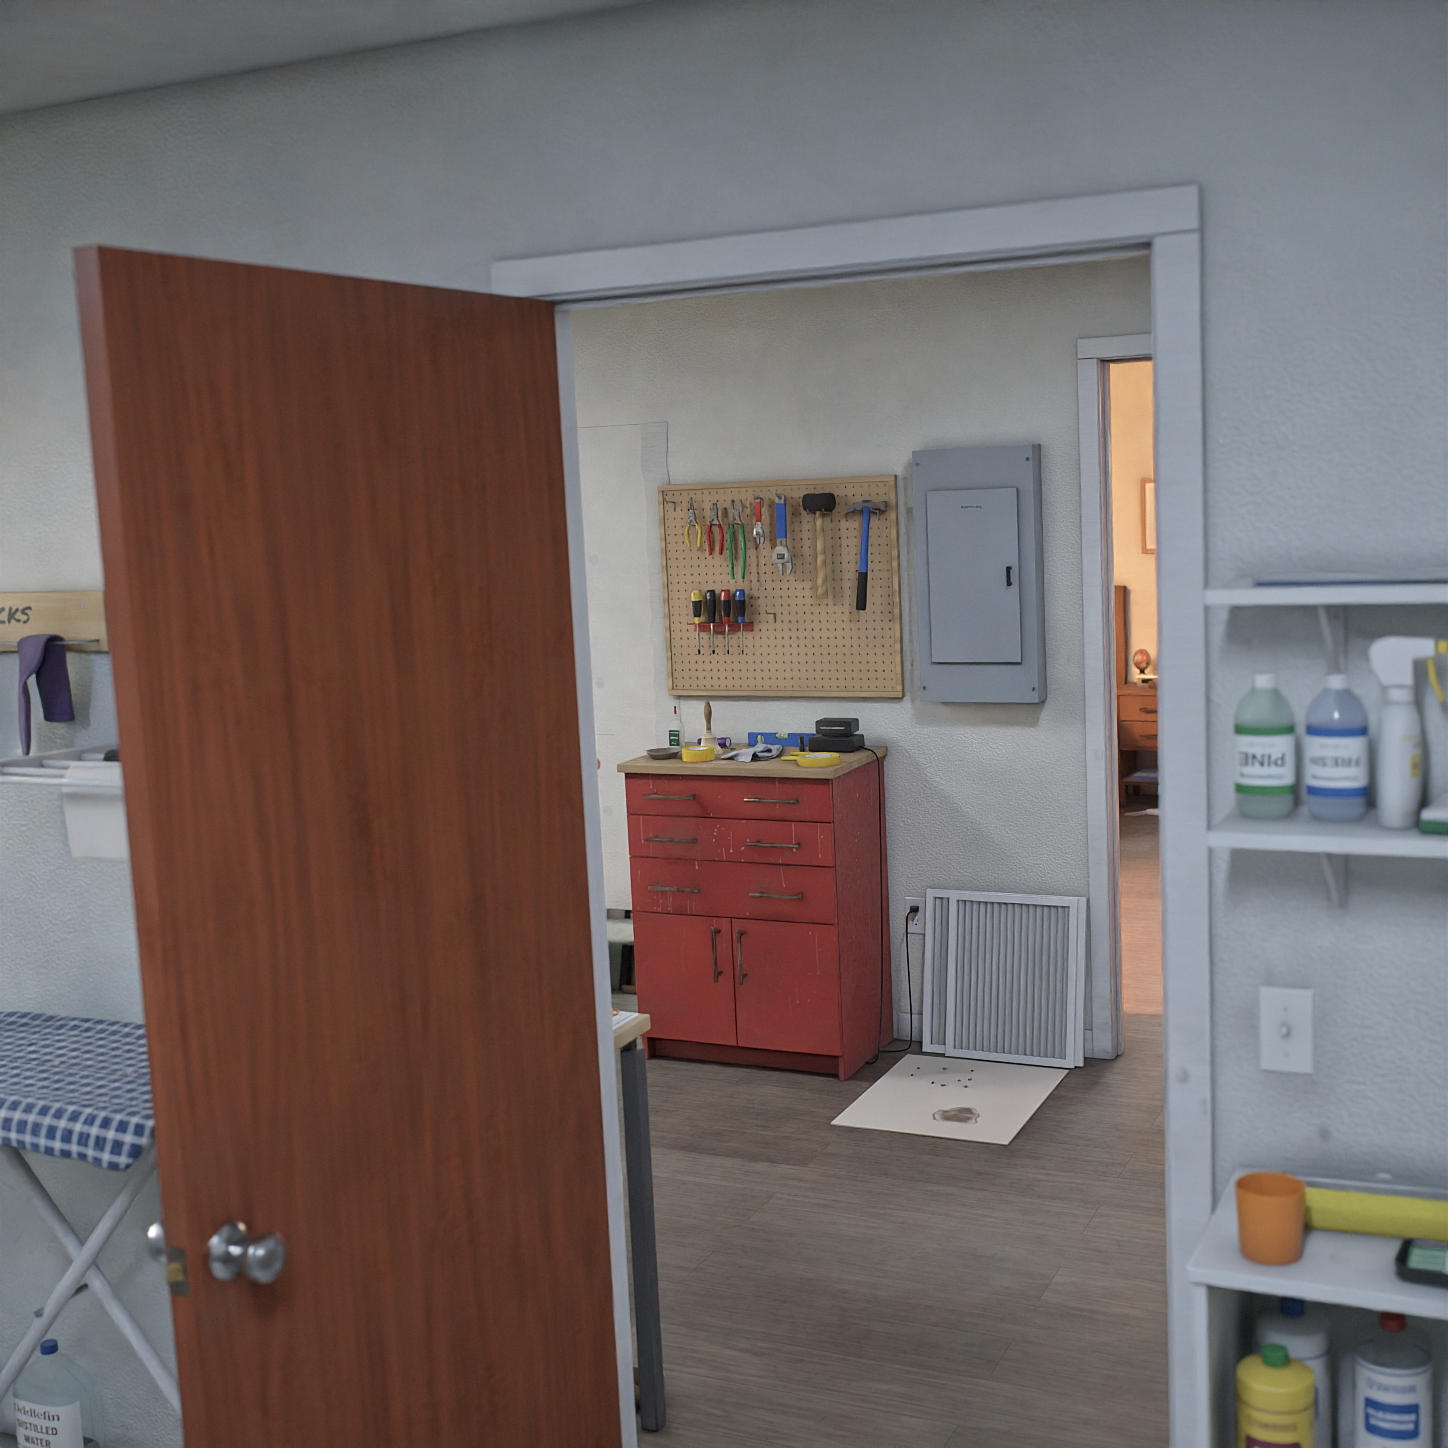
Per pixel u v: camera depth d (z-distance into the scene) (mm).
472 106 2693
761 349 5586
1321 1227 2200
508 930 2579
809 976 5319
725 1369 3659
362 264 2814
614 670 5966
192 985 1999
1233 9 2222
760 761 5402
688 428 5729
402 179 2762
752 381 5613
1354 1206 2185
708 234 2560
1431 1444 2260
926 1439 3360
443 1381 2448
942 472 5300
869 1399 3514
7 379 3161
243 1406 2084
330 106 2799
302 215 2849
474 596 2490
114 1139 2664
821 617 5602
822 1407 3493
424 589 2383
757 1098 5230
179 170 2939
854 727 5508
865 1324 3822
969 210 2385
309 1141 2185
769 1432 3411
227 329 2035
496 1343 2566
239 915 2067
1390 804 2139
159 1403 3354
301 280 2150
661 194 2582
